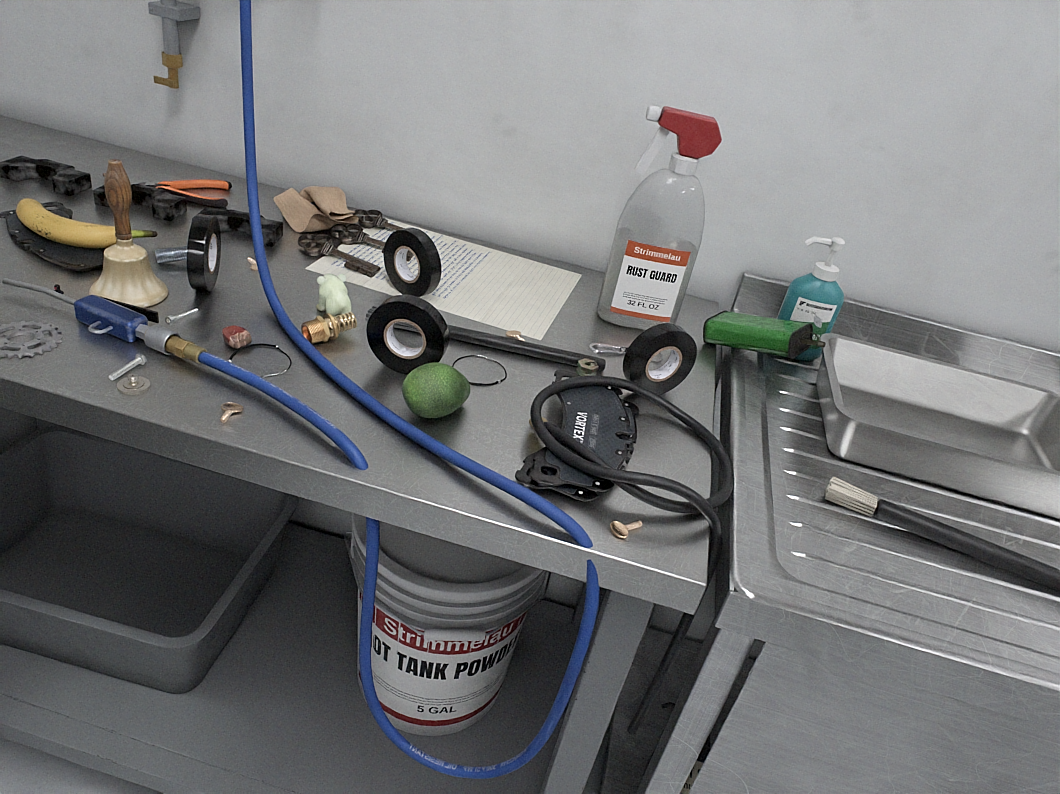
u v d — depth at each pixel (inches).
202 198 45.41
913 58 39.16
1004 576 30.66
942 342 45.25
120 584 55.68
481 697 49.94
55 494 59.95
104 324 32.57
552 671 56.34
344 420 30.90
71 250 37.67
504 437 31.89
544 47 42.69
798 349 40.00
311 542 62.53
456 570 43.57
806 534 30.61
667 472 31.91
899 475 35.41
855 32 39.15
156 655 46.79
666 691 56.21
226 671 51.64
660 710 54.77
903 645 26.35
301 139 48.39
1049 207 41.13
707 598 59.48
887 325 45.46
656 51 41.56
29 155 47.19
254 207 37.77
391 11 43.51
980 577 30.25
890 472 35.18
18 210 38.00
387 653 46.70
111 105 50.08
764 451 34.65
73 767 51.97
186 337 33.79
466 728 51.34
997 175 40.92
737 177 43.83
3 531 55.54
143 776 45.52
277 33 45.49
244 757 47.08
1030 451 39.03
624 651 31.52
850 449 34.87
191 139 50.03
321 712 50.42
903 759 29.31
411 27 43.69
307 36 45.20
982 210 41.91
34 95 50.93
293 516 64.92
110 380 30.33
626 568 27.25
